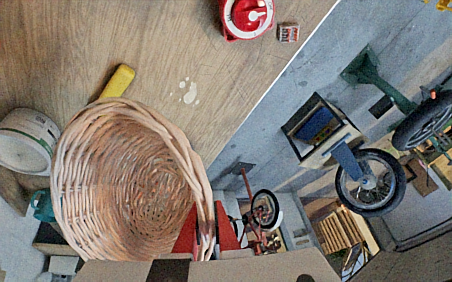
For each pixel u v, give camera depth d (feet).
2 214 1.112
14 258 1.248
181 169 0.304
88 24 0.668
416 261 8.546
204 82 1.096
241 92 1.225
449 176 6.802
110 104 0.304
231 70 1.074
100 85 0.919
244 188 9.839
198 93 1.149
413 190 16.783
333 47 4.196
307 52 4.189
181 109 1.215
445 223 13.224
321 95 5.523
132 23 0.732
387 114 7.513
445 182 6.922
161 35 0.816
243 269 0.180
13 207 1.251
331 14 3.484
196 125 1.368
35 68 0.711
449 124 6.001
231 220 5.964
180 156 0.297
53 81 0.801
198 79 1.069
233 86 1.171
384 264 10.848
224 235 0.309
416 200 16.281
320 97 5.105
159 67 0.946
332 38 3.983
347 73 4.958
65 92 0.875
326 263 0.180
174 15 0.759
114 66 0.864
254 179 9.220
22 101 0.806
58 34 0.646
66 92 0.877
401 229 16.906
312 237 10.380
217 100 1.231
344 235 23.345
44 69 0.735
